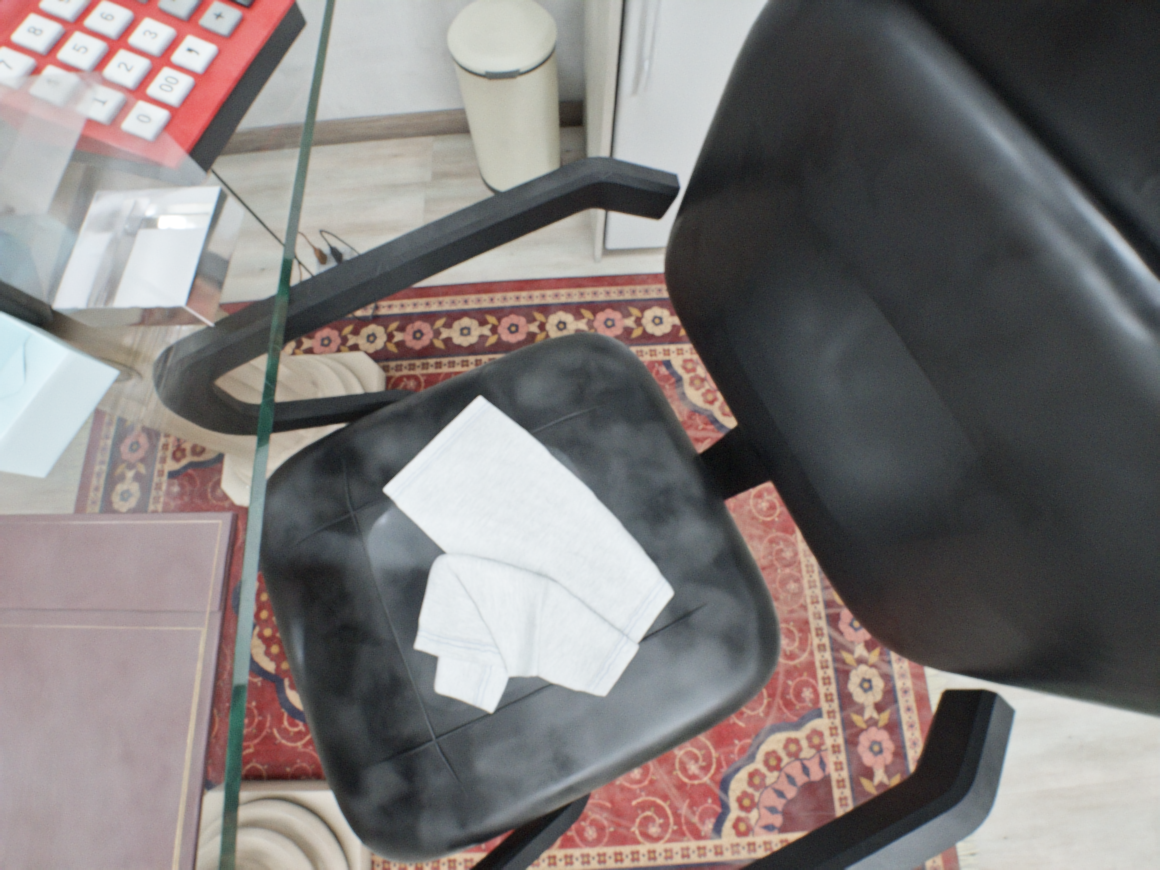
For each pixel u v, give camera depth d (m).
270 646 0.949
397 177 1.257
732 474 0.581
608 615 0.439
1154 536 0.172
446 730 0.419
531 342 1.114
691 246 0.391
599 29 0.732
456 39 0.884
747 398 0.401
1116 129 0.145
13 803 0.218
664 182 0.393
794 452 0.363
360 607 0.449
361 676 0.435
